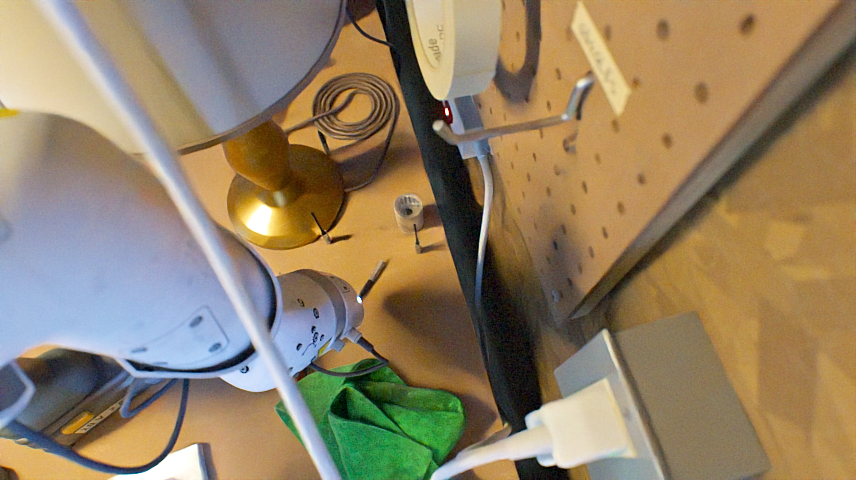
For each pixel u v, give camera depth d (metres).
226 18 0.284
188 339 0.241
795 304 0.166
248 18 0.293
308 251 0.603
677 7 0.150
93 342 0.201
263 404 0.535
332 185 0.620
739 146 0.164
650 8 0.163
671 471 0.200
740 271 0.189
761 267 0.177
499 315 0.744
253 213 0.600
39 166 0.158
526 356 0.624
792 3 0.112
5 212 0.150
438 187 1.105
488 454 0.227
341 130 0.668
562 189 0.284
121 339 0.207
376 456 0.484
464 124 0.501
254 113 0.324
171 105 0.297
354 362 0.550
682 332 0.221
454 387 0.537
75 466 0.515
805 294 0.161
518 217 0.395
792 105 0.148
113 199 0.171
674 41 0.155
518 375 0.713
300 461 0.512
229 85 0.305
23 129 0.163
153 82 0.285
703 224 0.204
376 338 0.560
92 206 0.165
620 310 0.307
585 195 0.254
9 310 0.155
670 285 0.242
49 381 0.457
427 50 0.315
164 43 0.274
